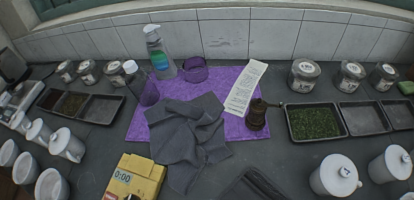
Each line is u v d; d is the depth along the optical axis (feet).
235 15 1.367
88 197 0.745
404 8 1.302
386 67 1.205
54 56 1.936
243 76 1.520
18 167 0.671
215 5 1.339
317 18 1.302
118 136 1.111
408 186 0.619
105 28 1.537
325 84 1.396
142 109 1.289
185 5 1.355
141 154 1.011
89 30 1.561
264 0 1.299
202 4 1.340
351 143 0.958
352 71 1.201
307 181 0.828
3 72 1.329
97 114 1.261
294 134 1.056
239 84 1.449
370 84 1.334
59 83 1.611
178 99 1.275
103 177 0.865
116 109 1.303
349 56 1.554
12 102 1.149
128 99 1.393
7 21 1.440
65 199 0.652
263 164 0.940
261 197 0.787
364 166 0.819
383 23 1.213
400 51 1.397
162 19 1.439
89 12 1.577
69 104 1.325
